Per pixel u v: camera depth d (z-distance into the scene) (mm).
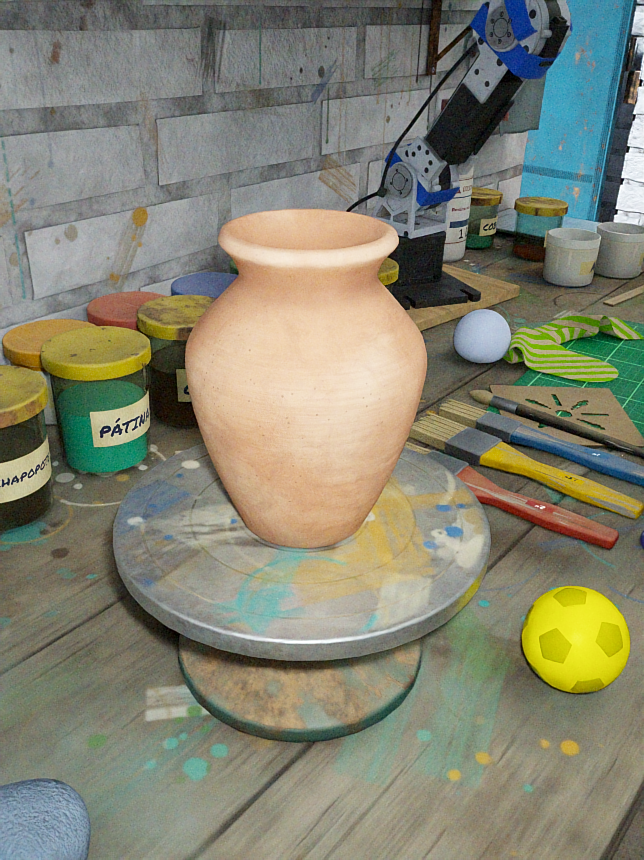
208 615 415
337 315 401
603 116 2532
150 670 525
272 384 392
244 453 418
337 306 402
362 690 492
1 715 489
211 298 822
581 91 2551
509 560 638
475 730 490
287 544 464
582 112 2570
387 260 958
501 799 448
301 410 394
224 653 509
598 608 494
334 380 392
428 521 494
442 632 563
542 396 888
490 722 495
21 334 809
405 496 517
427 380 928
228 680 495
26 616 566
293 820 433
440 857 417
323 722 475
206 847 418
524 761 471
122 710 495
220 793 447
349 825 432
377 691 494
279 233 449
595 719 500
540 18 894
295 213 453
